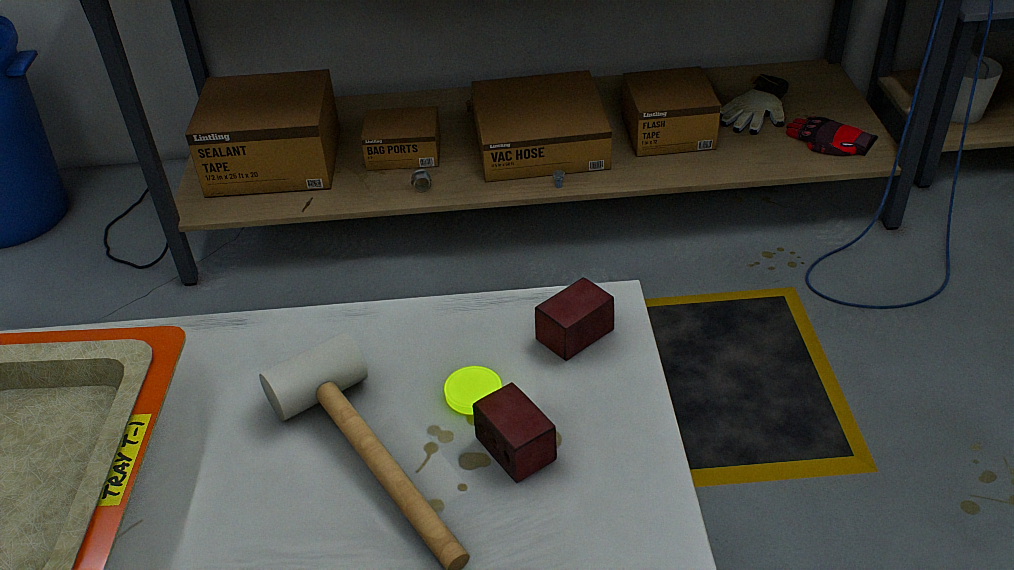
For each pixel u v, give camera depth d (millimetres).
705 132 2567
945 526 1898
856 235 2610
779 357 2263
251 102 2534
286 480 962
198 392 1062
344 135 2766
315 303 2511
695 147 2595
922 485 1975
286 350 1106
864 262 2523
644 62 2967
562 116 2552
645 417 1000
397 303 1159
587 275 2541
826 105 2754
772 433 2089
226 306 2521
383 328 1126
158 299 2557
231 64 2885
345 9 2796
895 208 2568
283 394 989
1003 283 2432
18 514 899
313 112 2477
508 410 947
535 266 2580
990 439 2057
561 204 2790
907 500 1949
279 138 2448
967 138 2695
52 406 1004
